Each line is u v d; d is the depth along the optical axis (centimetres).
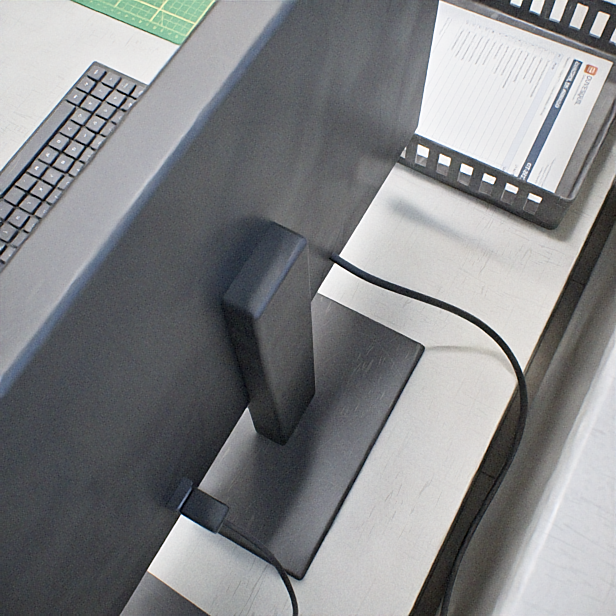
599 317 111.9
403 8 49.2
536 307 75.0
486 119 83.8
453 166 77.1
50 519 35.3
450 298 75.6
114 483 40.8
